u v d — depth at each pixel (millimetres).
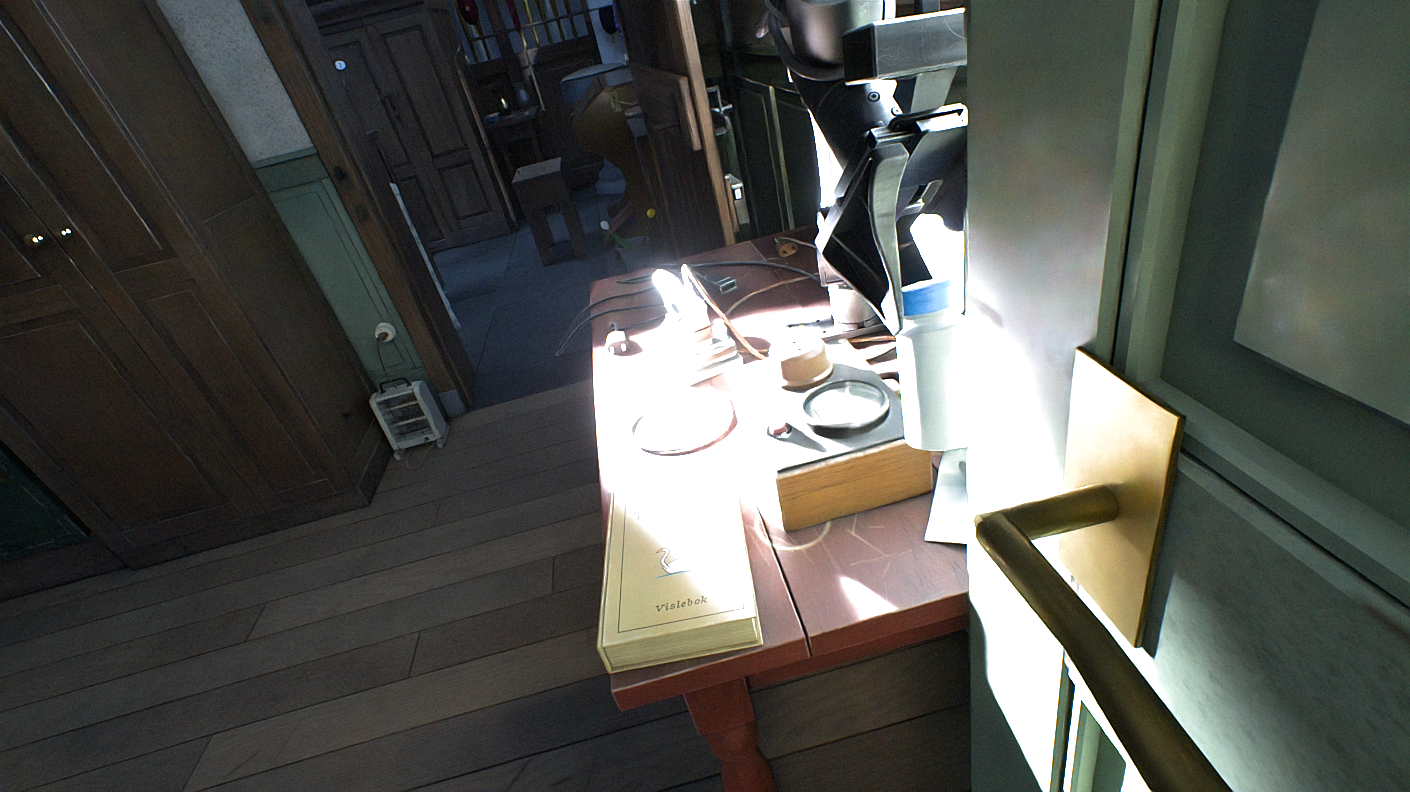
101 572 2259
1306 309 176
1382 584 173
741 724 675
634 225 4503
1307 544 191
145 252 1753
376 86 4531
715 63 2215
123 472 2048
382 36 4397
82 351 1853
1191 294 224
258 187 2127
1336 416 185
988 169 301
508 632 1635
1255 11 179
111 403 1937
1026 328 304
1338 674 189
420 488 2287
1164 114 201
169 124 1801
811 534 629
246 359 1940
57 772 1581
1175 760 183
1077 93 230
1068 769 396
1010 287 309
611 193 5493
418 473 2375
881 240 410
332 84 2228
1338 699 191
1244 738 233
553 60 5591
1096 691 205
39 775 1586
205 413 1992
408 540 2047
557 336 3172
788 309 1063
